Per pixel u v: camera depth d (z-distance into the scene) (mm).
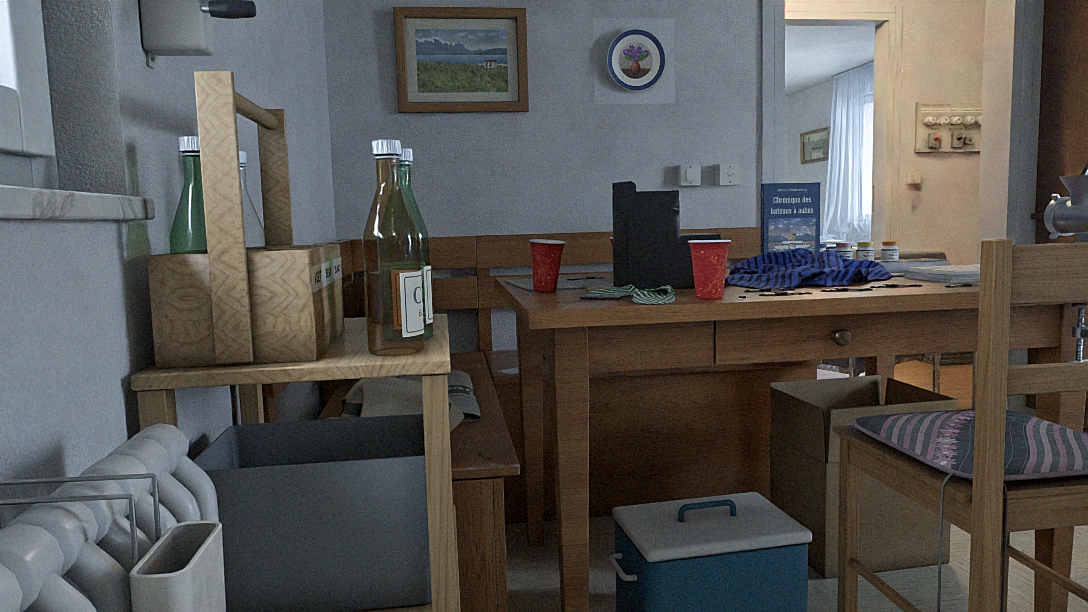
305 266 845
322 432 1092
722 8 2584
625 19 2543
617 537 1626
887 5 4334
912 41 4389
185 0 900
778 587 1497
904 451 1310
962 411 1521
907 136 4445
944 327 1438
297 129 1883
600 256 2560
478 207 2540
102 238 775
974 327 1453
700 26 2580
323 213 2244
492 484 1347
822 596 1737
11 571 411
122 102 839
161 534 573
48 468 653
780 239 1977
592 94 2553
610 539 2077
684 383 2230
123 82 844
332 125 2449
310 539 903
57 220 686
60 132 825
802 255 1785
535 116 2535
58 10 813
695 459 2260
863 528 1821
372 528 911
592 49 2538
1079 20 2585
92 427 737
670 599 1450
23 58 731
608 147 2579
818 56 7158
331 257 1012
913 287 1483
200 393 1062
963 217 4548
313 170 2098
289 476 888
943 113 4430
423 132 2490
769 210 1963
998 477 1114
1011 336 1466
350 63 2436
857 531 1520
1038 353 1534
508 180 2545
